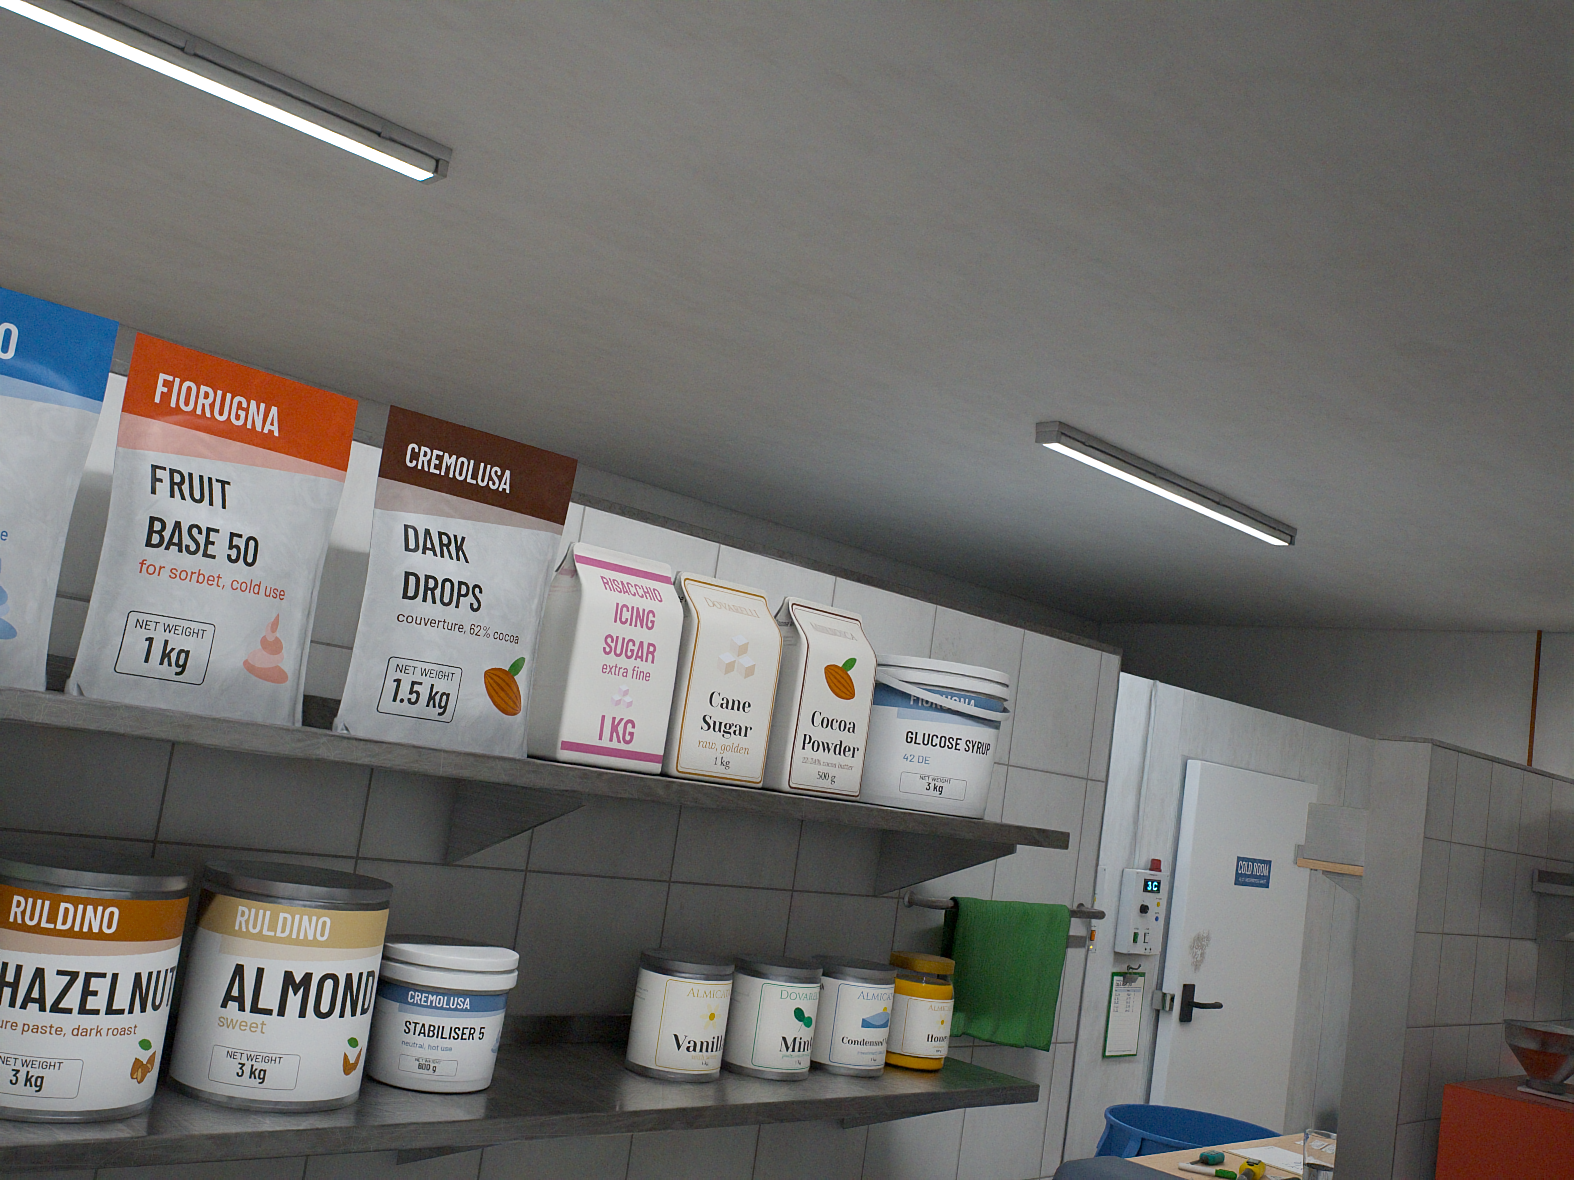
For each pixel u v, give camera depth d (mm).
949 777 1705
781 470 5708
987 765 1745
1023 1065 2168
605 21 2389
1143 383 3927
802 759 1604
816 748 1619
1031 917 2081
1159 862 5779
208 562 1162
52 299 4659
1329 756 6864
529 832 1578
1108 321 3482
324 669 1417
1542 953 3608
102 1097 1053
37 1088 1028
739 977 1592
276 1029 1155
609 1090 1401
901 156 2743
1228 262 3018
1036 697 2186
